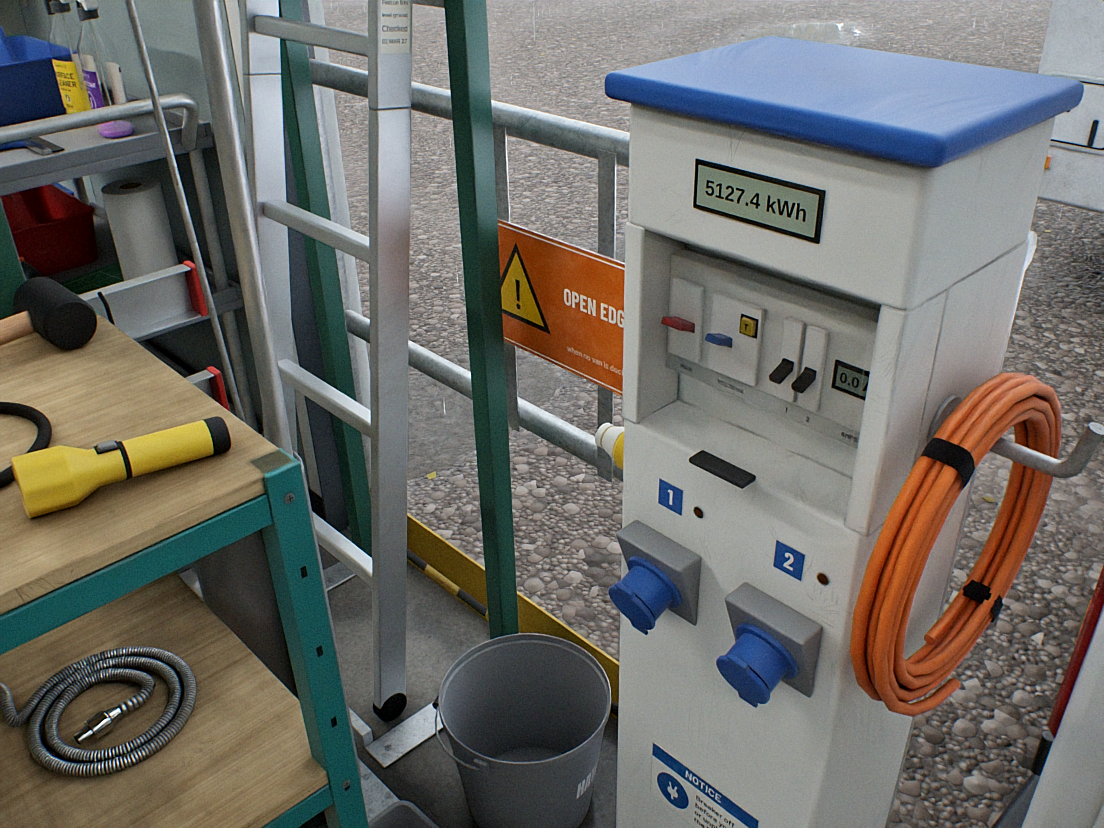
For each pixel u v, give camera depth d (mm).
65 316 1033
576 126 1274
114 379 996
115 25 2044
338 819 1071
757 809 1029
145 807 999
